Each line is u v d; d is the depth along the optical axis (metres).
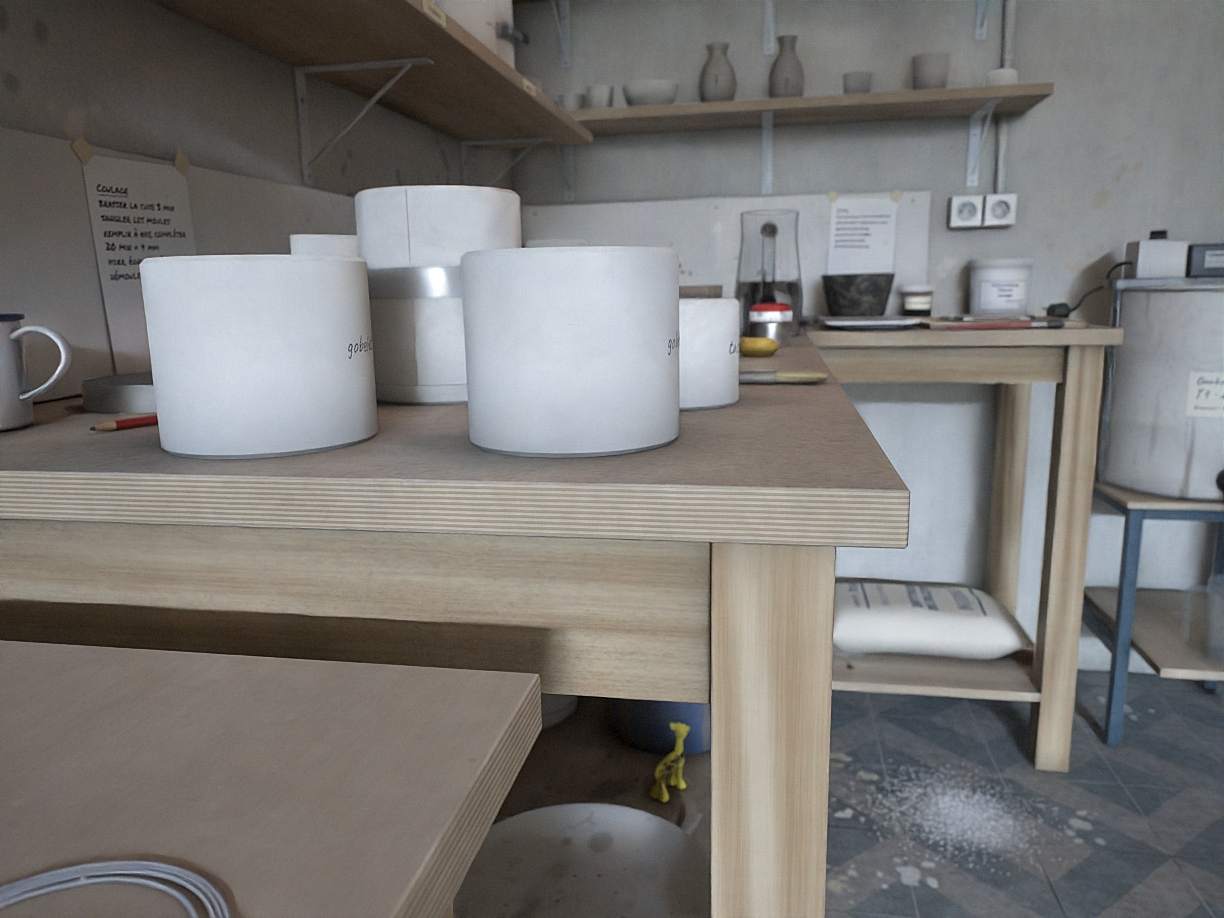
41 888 0.229
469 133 1.709
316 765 0.286
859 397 2.136
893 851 1.488
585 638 0.471
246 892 0.226
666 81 1.917
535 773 1.455
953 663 1.839
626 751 1.518
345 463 0.475
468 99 1.402
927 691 1.738
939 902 1.364
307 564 0.493
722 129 2.070
